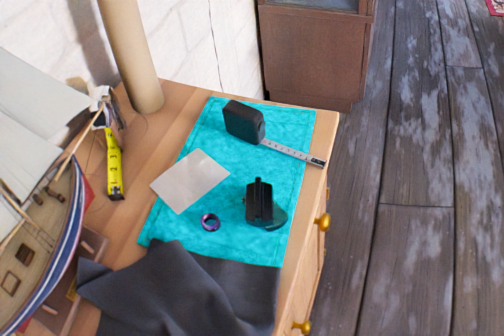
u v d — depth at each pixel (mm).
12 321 117
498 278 820
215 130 536
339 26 1392
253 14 1443
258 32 1522
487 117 1540
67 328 184
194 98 603
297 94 1595
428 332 684
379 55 1999
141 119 544
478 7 2485
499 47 2043
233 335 234
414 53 2013
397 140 1455
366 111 1617
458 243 983
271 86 1603
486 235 993
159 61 807
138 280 287
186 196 418
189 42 950
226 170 467
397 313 765
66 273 254
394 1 2552
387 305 796
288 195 436
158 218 378
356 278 897
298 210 419
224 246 356
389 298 819
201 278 296
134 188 418
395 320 742
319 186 456
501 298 744
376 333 704
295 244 371
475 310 727
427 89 1742
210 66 1088
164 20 823
